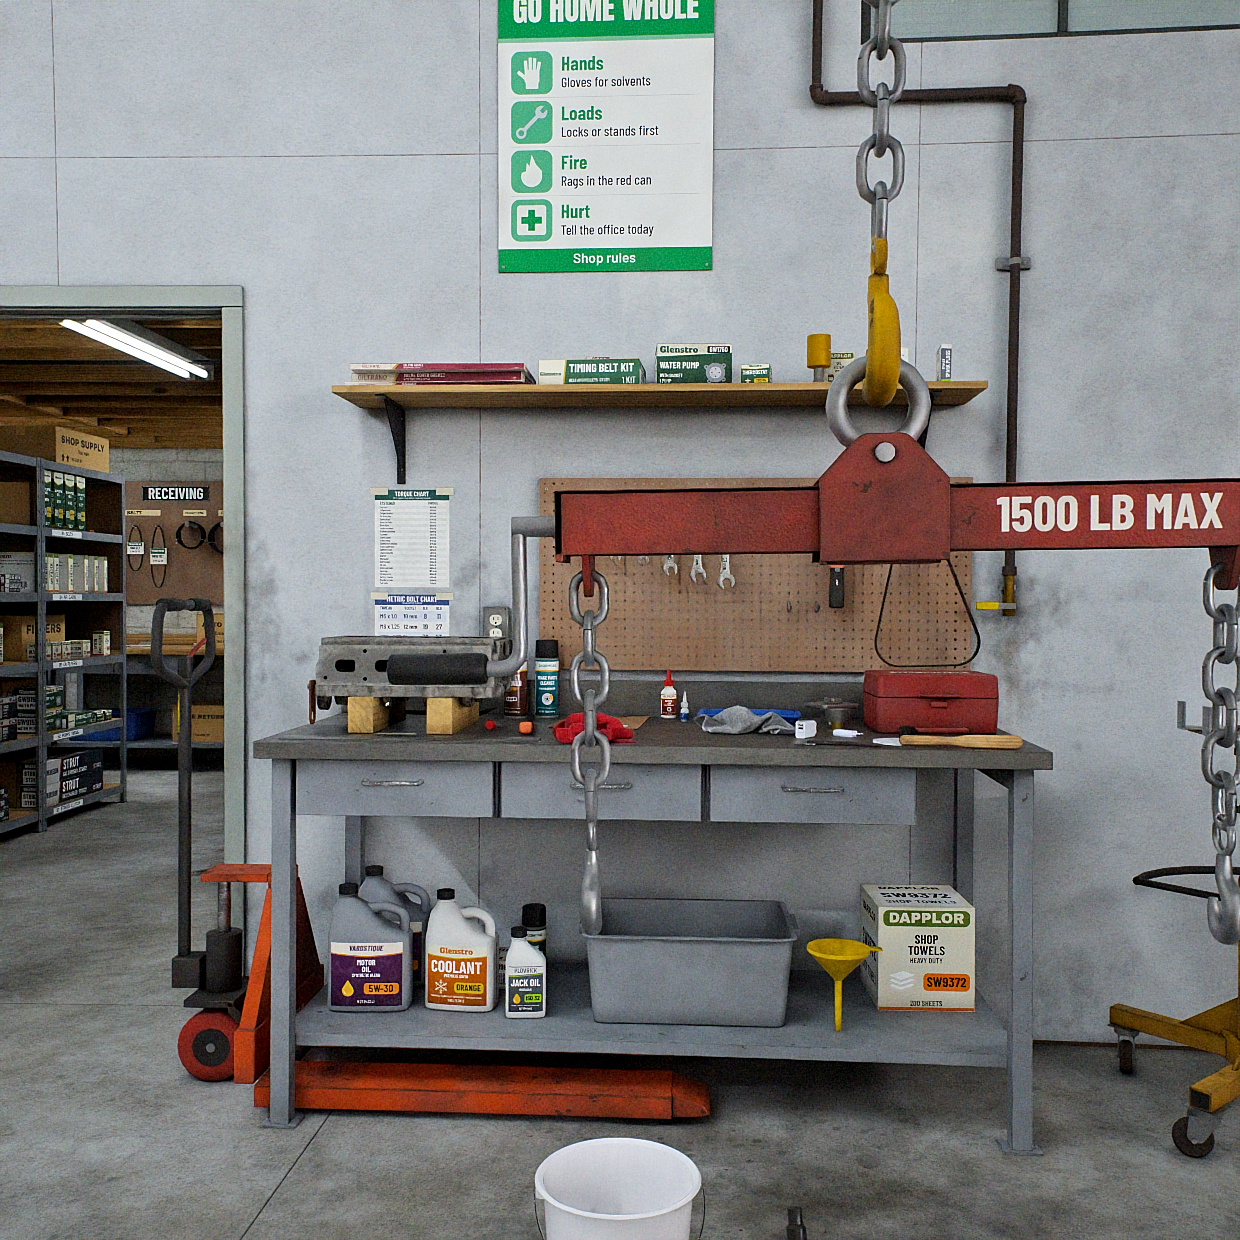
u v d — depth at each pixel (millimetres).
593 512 880
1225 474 3337
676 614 3422
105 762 8985
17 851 5899
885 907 3072
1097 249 3345
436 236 3465
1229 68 3312
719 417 3424
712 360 3239
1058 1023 3403
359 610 3506
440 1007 3050
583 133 3425
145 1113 2939
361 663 3006
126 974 3998
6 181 3543
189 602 3175
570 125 3426
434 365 3195
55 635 6745
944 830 3411
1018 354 3332
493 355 3462
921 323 3381
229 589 3513
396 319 3478
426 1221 2434
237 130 3495
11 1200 2533
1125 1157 2740
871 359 853
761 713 3368
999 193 3359
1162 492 853
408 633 3497
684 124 3405
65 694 9080
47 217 3538
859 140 3380
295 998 2898
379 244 3476
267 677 3529
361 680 3007
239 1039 2915
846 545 862
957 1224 2439
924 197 3372
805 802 2760
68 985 3891
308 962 3322
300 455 3506
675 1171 2143
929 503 857
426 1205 2496
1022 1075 2748
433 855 3509
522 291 3452
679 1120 2896
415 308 3474
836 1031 2927
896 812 2747
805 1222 2437
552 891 3489
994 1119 2922
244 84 3491
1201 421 3338
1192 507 852
